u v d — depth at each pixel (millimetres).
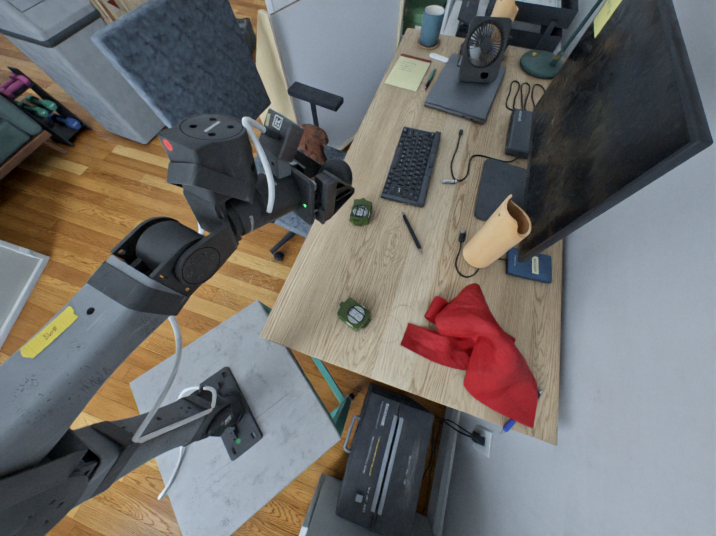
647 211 493
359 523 678
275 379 593
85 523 999
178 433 356
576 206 408
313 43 1100
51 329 201
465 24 1086
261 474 523
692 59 498
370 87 1577
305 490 1042
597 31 511
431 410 1157
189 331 1291
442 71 913
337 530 716
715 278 359
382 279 622
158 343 1267
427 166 740
